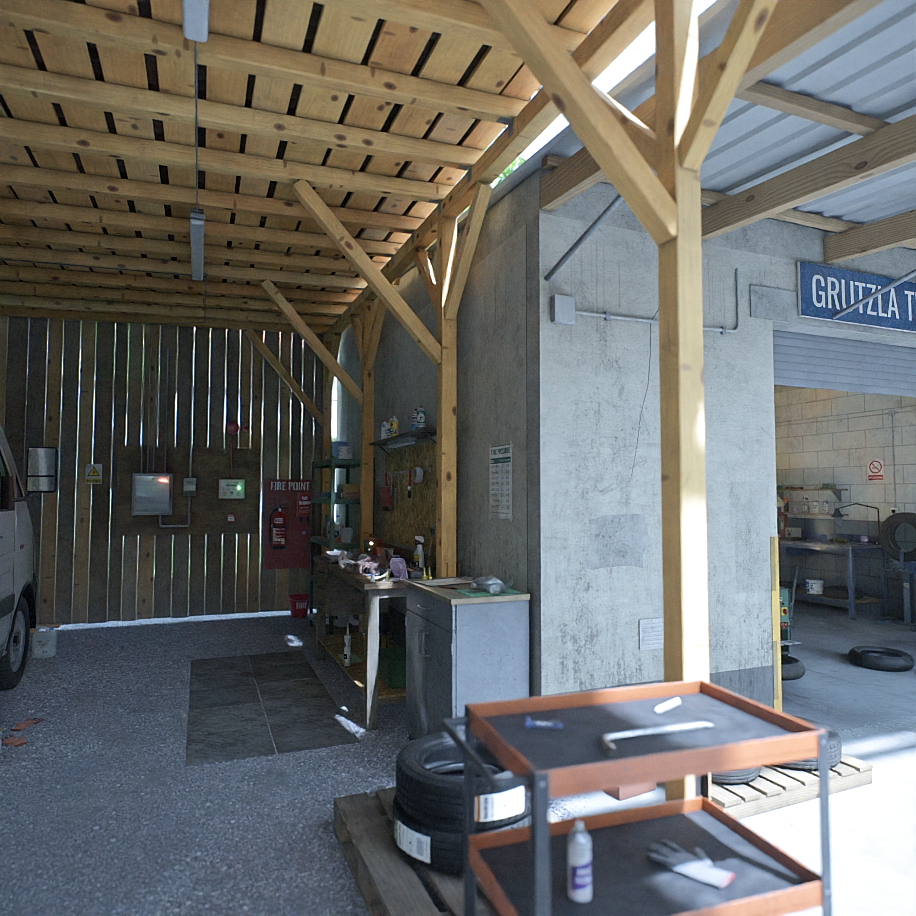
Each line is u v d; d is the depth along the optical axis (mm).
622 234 3532
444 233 4115
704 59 2258
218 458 7518
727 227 3519
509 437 3610
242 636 6568
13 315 6793
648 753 1475
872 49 2318
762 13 1835
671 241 2093
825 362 4342
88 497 7024
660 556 3527
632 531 3464
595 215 3471
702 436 2068
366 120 3361
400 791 2375
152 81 3045
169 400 7371
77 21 2476
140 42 2570
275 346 7839
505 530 3633
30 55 2786
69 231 4754
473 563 4045
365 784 3221
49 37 2675
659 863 1631
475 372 4077
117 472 7121
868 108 2672
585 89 1963
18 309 6783
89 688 4803
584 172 2960
